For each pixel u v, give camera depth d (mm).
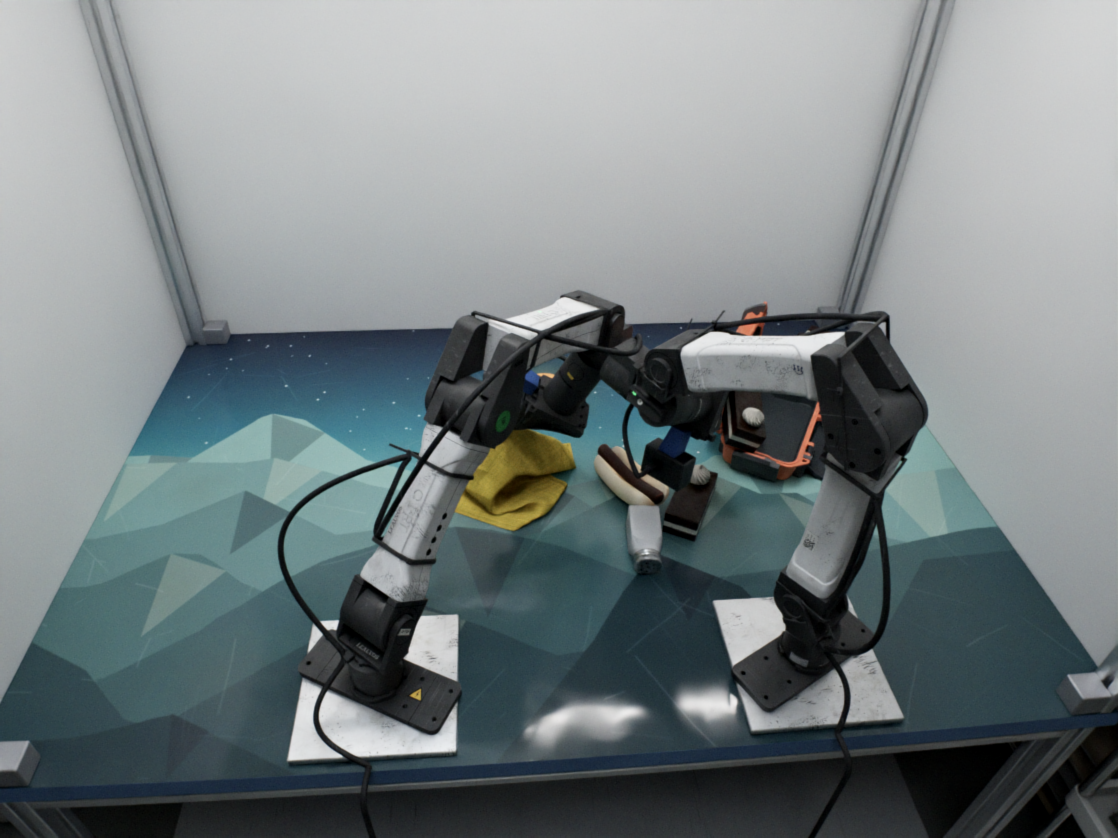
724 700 934
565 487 1215
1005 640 1010
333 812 1384
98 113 1185
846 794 1431
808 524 844
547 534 1144
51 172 1050
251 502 1181
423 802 1403
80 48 1132
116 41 1167
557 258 1511
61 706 902
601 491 1220
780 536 1152
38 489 1001
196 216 1394
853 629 997
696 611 1039
